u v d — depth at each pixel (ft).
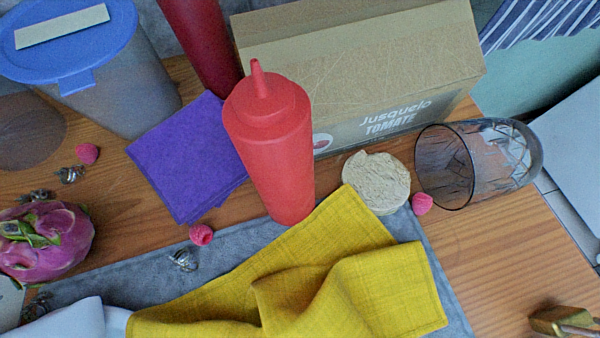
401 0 0.881
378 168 0.943
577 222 3.723
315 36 0.744
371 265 0.802
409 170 1.021
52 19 0.758
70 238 0.719
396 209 0.940
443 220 0.942
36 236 0.632
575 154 3.452
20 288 0.770
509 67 2.545
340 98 0.753
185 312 0.813
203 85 1.106
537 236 0.917
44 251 0.664
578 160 3.438
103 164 1.040
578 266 0.877
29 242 0.620
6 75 0.676
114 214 0.959
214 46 0.901
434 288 0.812
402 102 0.816
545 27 1.628
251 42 0.792
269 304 0.700
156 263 0.876
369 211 0.882
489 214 0.949
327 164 1.033
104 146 1.072
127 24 0.749
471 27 0.803
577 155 3.432
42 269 0.689
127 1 0.789
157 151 1.015
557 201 3.847
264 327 0.661
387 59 0.770
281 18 0.875
